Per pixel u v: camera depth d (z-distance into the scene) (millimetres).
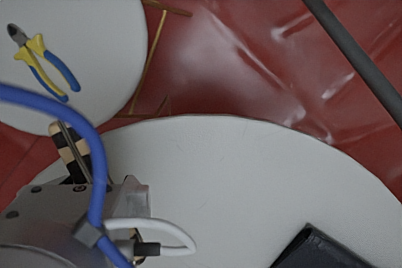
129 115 860
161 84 1059
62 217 175
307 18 999
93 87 606
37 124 627
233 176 374
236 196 380
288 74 1045
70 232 146
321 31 1009
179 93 1066
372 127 1087
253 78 1050
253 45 1023
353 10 992
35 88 608
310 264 383
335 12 994
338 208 383
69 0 566
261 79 1050
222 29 1011
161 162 370
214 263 405
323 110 1074
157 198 382
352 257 377
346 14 995
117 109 621
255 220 388
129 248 180
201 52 1030
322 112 1076
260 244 397
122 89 607
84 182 240
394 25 1001
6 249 125
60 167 373
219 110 1079
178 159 369
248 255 401
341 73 1042
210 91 1063
